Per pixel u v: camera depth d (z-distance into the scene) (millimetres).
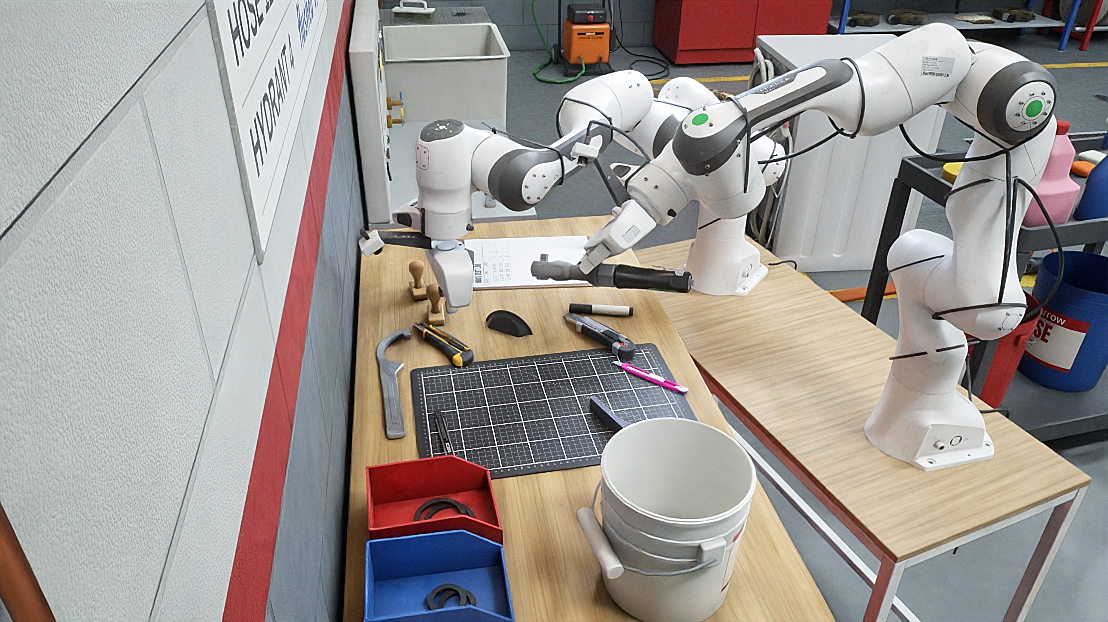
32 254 302
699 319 1877
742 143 1124
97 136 373
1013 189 1216
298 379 885
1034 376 2679
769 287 2005
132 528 377
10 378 279
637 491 1095
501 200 1297
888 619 2087
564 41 6274
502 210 2252
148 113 449
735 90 5906
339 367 1296
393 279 1722
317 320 1079
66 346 324
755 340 1807
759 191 1193
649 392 1399
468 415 1341
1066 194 2015
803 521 2368
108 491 353
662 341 1536
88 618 324
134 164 420
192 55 552
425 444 1280
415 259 1797
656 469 1085
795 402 1621
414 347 1509
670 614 988
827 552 2271
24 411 286
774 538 1128
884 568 1325
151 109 455
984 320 1258
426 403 1366
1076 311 2502
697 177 1160
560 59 6322
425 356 1486
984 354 2182
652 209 1240
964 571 2221
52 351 311
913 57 1118
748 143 1122
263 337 714
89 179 360
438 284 1465
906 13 6840
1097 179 2076
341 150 1654
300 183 1023
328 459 1077
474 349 1506
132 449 385
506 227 1937
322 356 1100
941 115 3298
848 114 1134
